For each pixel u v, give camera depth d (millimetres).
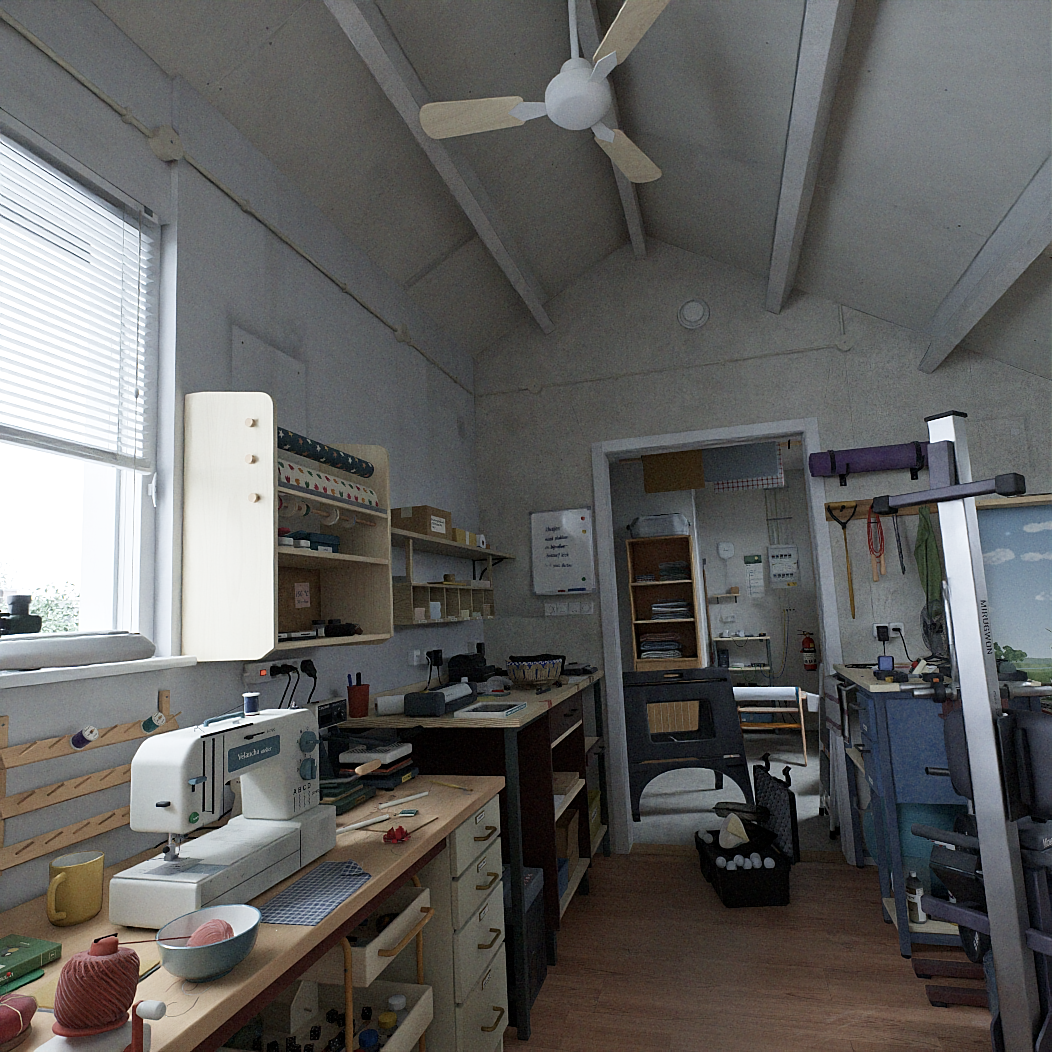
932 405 3222
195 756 1115
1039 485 3067
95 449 1487
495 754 2494
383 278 2876
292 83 1985
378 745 1954
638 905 2792
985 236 2425
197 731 1187
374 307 2775
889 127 2163
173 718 1539
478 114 1934
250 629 1596
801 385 3394
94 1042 739
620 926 2616
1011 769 1560
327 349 2401
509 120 1955
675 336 3594
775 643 6469
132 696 1501
